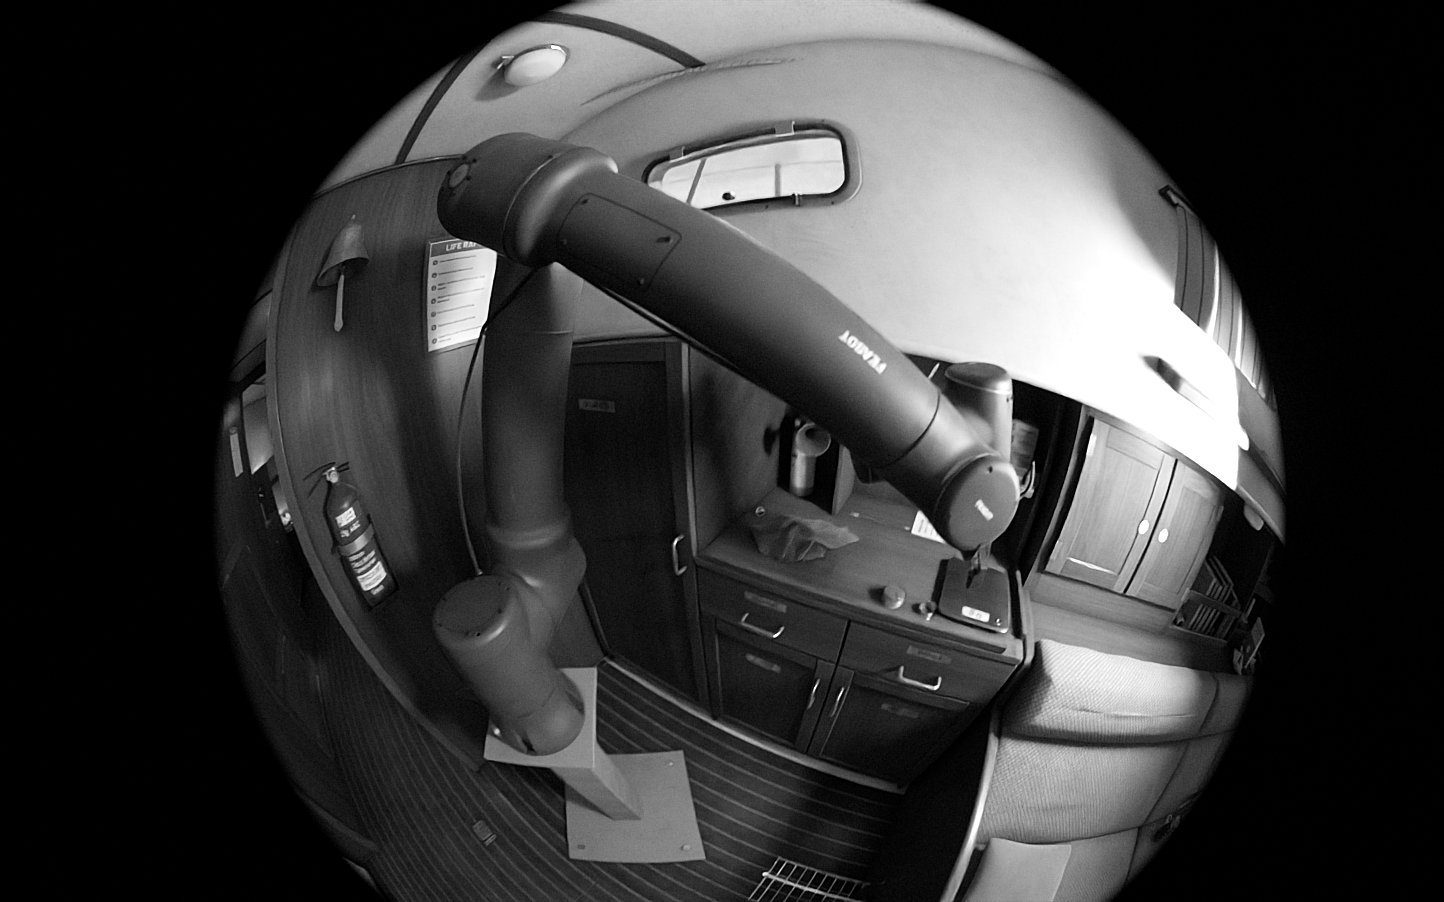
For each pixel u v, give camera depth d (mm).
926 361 861
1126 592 525
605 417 812
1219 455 191
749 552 860
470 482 804
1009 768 473
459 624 362
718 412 783
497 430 392
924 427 264
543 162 144
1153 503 427
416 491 649
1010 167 236
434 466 687
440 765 764
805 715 917
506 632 388
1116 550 528
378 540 510
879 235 445
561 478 509
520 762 429
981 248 370
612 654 1389
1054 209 241
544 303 336
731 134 395
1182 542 379
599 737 1116
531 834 669
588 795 671
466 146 291
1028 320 397
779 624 801
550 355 382
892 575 781
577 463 945
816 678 823
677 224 197
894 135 299
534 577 503
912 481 296
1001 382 368
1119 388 343
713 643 962
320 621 1048
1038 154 181
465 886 315
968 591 691
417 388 581
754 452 979
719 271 212
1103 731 363
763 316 228
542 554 496
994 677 574
